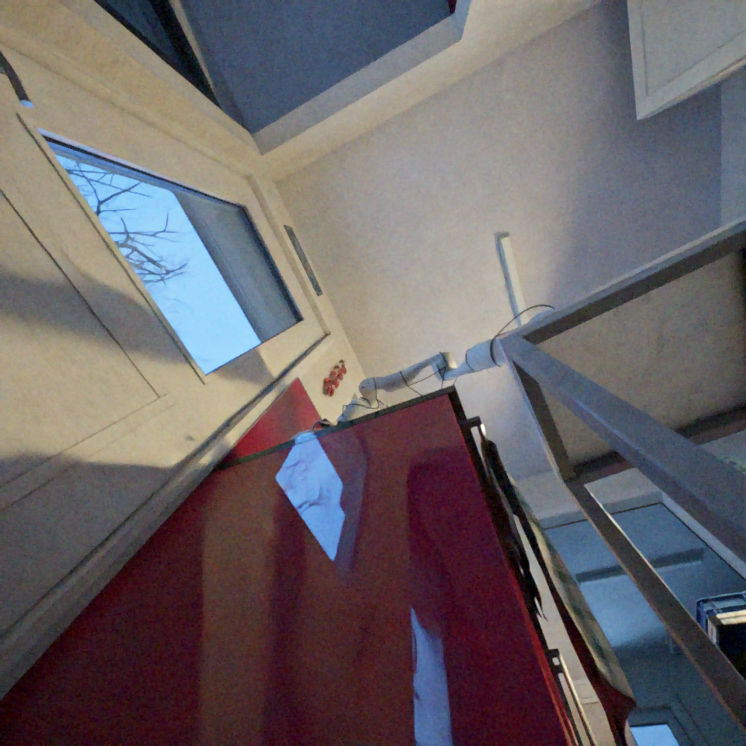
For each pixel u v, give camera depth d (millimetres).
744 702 246
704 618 1020
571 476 498
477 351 887
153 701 251
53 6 613
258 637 265
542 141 1677
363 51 1729
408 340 2173
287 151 1548
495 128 1667
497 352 836
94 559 434
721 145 1636
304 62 1695
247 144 1361
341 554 311
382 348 2209
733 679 258
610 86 1570
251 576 334
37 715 283
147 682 269
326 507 391
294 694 214
